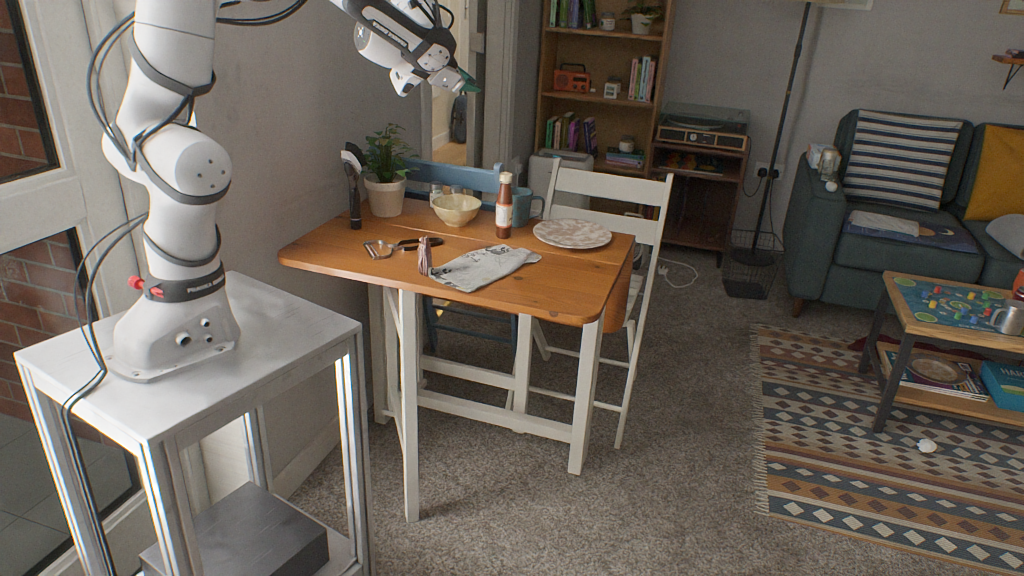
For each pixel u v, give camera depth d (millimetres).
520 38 3157
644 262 3473
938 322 2131
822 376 2615
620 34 3289
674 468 2099
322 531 1481
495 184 1893
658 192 2199
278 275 1689
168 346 1112
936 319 2149
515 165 3420
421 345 2217
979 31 3078
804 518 1931
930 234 2807
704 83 3536
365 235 1746
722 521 1908
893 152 3050
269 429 1775
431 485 1977
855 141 3141
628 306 2089
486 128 3221
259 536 1458
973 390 2275
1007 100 3151
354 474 1426
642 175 3813
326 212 1846
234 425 1674
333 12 1709
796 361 2707
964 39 3108
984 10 3042
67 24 1227
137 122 1038
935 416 2414
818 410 2410
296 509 1535
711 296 3214
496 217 1757
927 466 2163
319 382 1976
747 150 3280
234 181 1473
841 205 2760
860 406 2446
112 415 1010
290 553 1422
